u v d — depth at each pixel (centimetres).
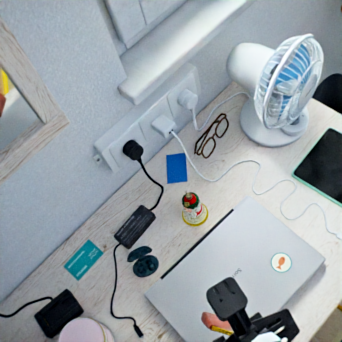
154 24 89.1
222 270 87.1
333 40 154.0
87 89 78.0
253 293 83.6
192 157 105.0
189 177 102.3
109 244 97.2
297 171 96.9
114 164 92.0
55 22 64.6
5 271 90.4
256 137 102.6
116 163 92.4
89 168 91.8
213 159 103.6
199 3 91.5
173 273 88.6
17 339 89.6
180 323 83.2
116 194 103.5
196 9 90.7
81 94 77.6
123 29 80.5
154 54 85.9
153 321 86.7
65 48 68.9
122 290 91.2
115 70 80.5
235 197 97.5
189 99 92.9
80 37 69.9
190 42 85.9
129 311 88.6
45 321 88.0
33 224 88.5
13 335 90.2
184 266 89.0
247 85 92.7
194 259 89.4
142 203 101.0
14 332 90.5
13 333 90.4
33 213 86.5
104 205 102.6
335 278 84.5
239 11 90.3
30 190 82.0
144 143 95.2
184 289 86.5
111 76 80.6
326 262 86.4
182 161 104.8
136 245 95.9
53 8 62.9
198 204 90.5
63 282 94.5
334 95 155.5
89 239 98.7
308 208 93.0
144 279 91.6
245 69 90.7
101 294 91.5
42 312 88.9
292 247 86.9
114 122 89.2
